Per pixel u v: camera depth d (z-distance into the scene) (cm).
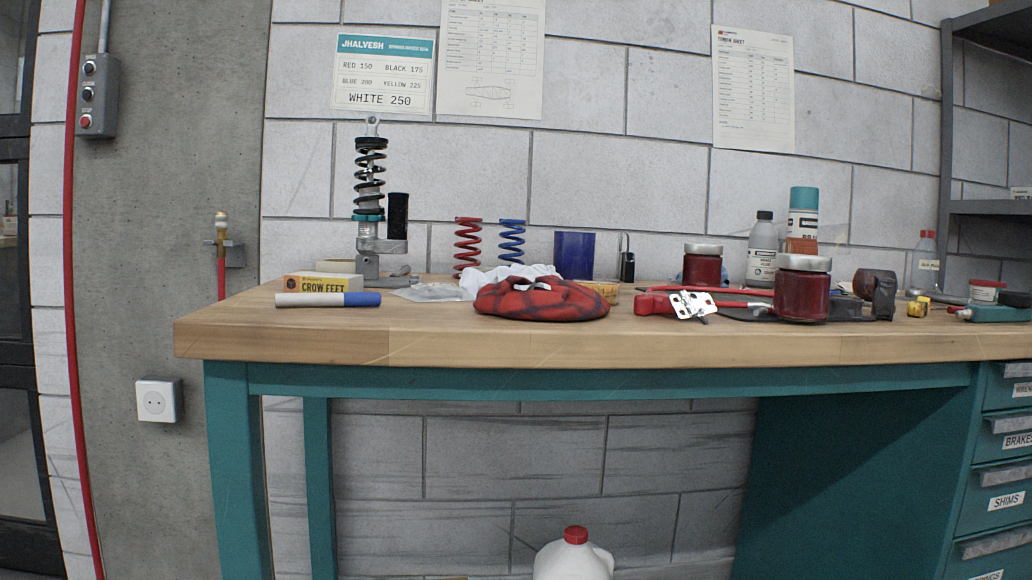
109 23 107.2
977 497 74.1
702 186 126.5
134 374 116.6
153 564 121.7
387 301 76.4
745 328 66.2
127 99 109.8
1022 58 132.3
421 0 114.7
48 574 134.3
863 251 133.6
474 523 129.0
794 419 117.8
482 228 109.8
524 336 60.1
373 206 92.3
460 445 126.5
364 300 69.7
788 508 116.8
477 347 59.6
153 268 114.7
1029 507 76.5
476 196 120.8
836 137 129.4
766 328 66.7
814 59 126.5
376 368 62.1
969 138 134.7
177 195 113.7
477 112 118.7
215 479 60.8
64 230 78.8
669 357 62.3
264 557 64.6
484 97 118.5
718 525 137.1
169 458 119.5
